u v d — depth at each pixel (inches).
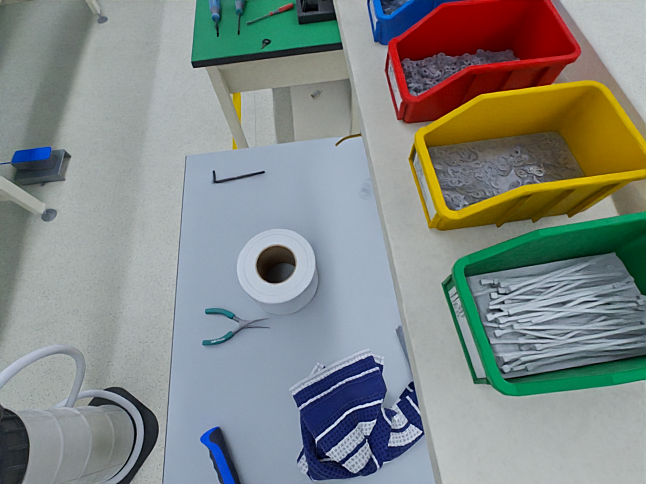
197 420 25.46
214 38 43.55
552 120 13.27
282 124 77.92
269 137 76.50
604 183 10.32
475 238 12.82
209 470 24.03
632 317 10.73
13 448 31.45
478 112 12.45
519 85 13.70
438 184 12.03
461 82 13.29
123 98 84.96
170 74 87.70
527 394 8.95
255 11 45.46
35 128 82.36
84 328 60.20
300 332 27.81
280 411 25.39
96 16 100.84
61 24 100.22
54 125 82.40
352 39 18.11
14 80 90.59
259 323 28.33
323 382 25.86
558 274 11.07
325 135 66.09
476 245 12.69
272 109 80.12
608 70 14.01
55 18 101.74
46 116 83.92
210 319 28.72
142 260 65.29
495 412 10.33
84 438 41.02
